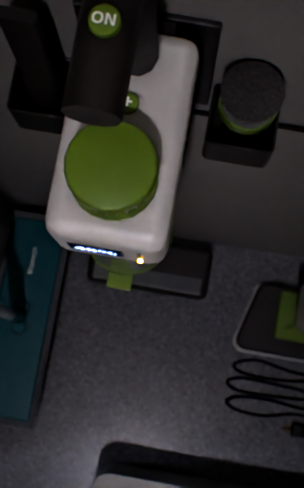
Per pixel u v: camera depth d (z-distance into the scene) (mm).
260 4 584
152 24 520
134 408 1649
